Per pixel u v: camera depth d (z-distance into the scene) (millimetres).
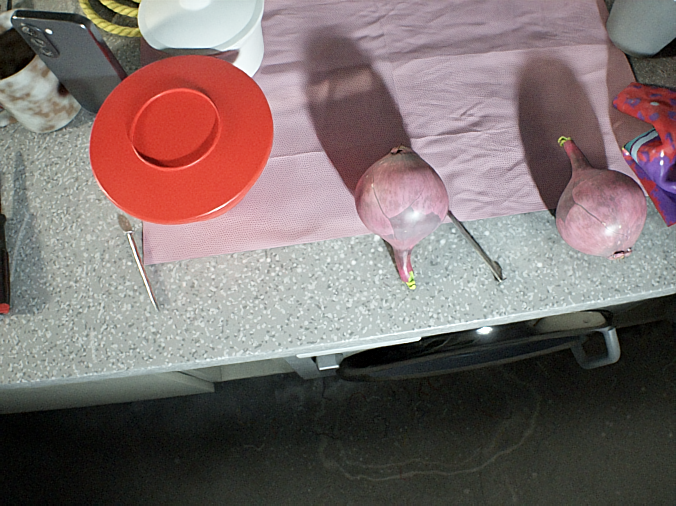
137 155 417
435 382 1356
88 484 1283
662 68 550
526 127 527
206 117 428
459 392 1349
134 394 1058
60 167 518
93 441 1312
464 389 1351
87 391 925
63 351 470
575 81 542
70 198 509
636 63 551
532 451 1309
